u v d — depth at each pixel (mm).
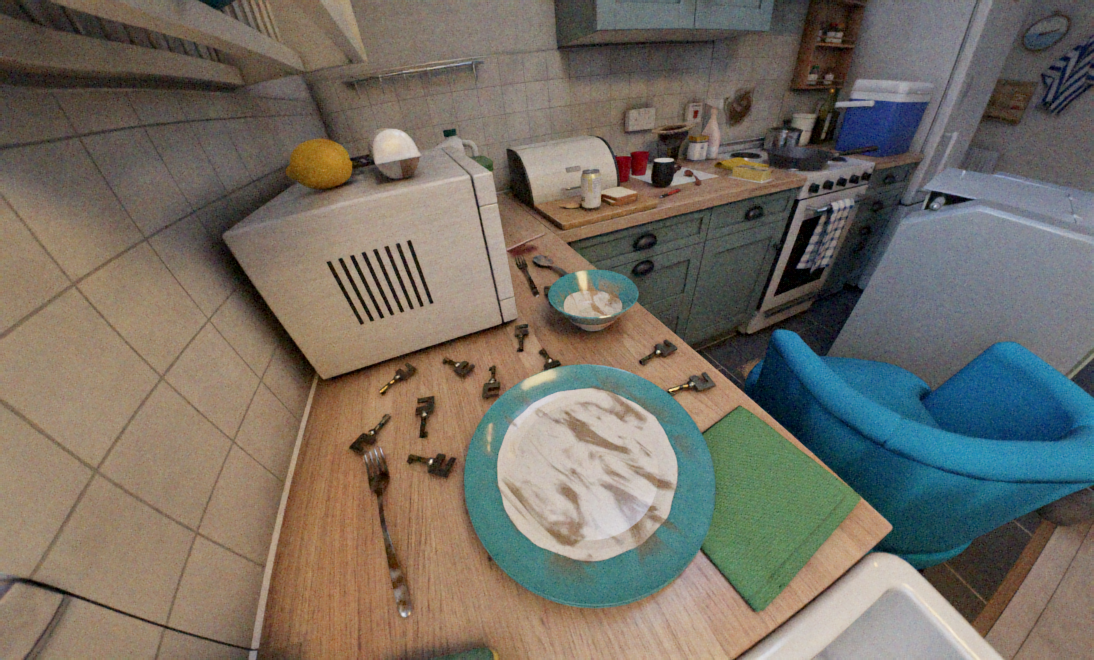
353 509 340
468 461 342
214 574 232
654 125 1469
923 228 999
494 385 459
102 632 137
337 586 279
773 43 1435
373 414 449
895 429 502
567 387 423
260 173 517
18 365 138
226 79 428
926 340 1105
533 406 407
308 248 388
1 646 99
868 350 1305
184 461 243
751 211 1199
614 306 560
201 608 208
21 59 147
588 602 233
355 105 1030
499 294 535
